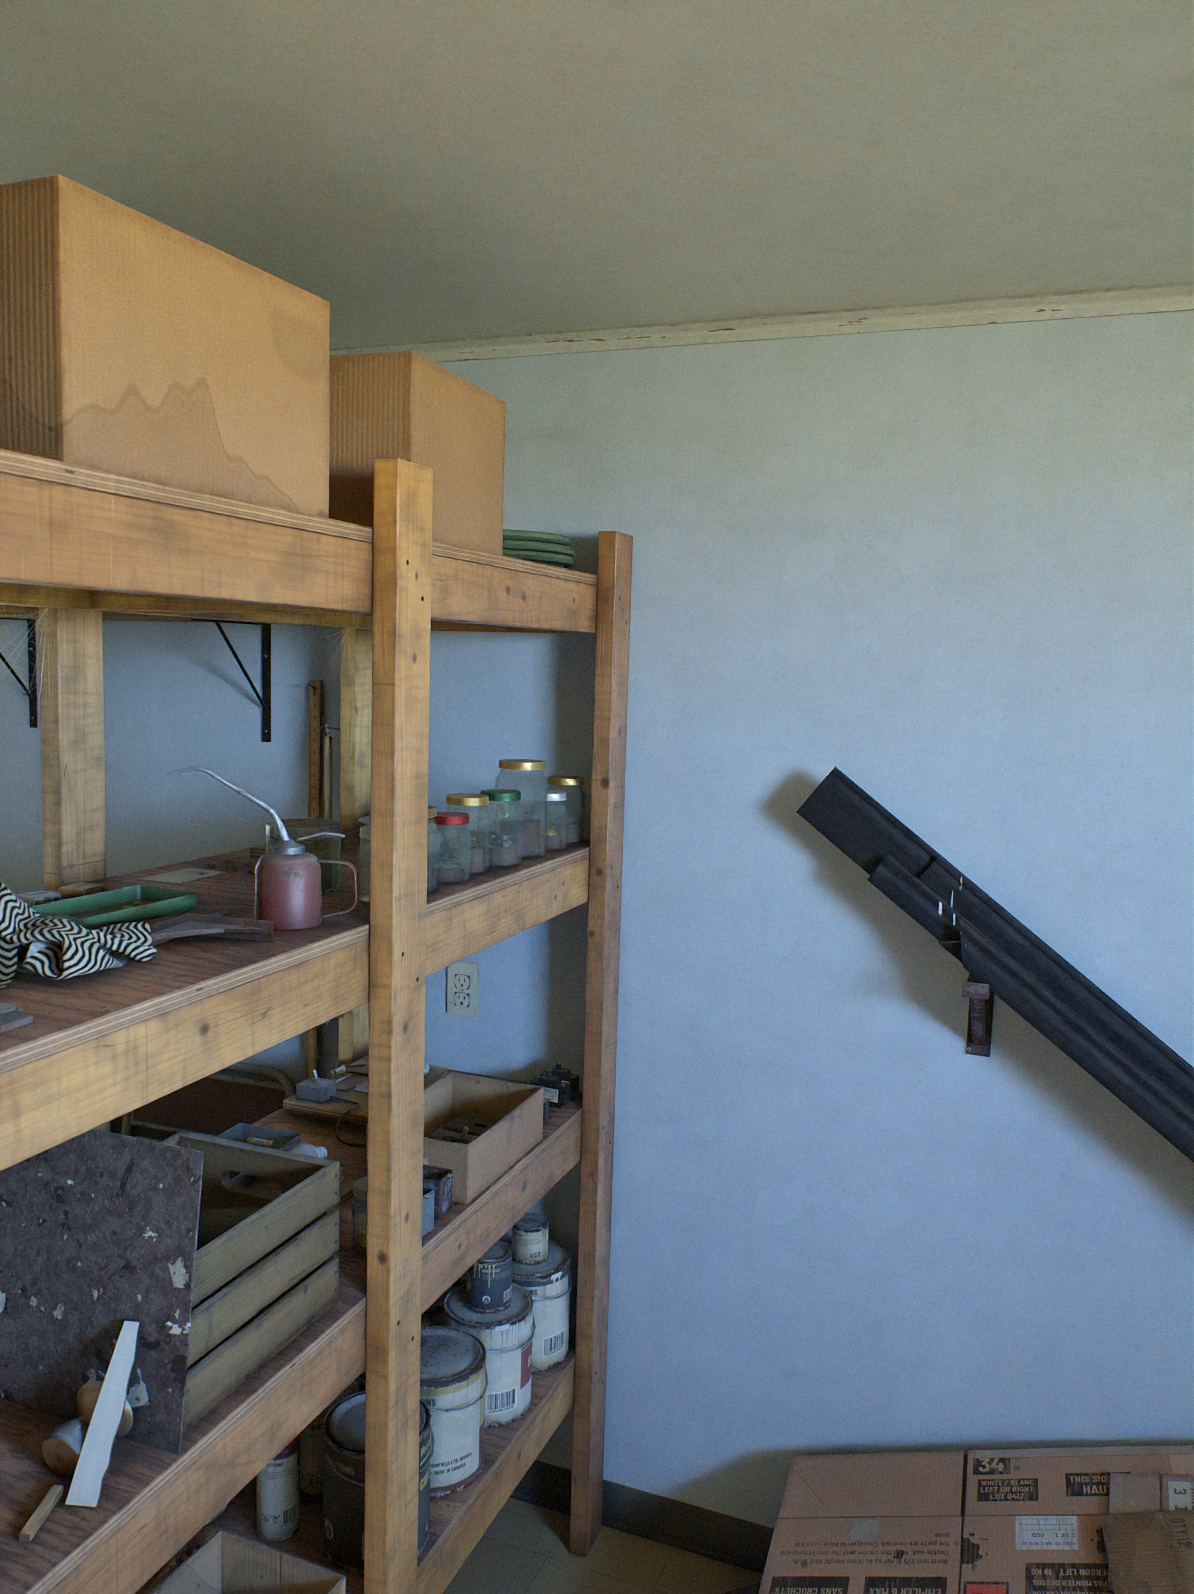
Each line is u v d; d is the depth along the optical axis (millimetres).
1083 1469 2096
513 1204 2116
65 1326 1389
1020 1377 2240
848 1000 2293
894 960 2254
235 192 1688
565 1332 2435
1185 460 2006
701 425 2295
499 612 1911
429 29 1235
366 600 1553
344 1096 2327
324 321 1464
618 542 2270
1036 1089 2183
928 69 1287
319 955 1511
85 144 1542
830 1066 2317
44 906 1570
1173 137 1431
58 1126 1128
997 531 2122
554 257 1920
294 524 1402
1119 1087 1987
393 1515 1705
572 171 1581
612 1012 2413
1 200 1127
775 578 2270
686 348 2292
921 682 2191
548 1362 2401
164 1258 1343
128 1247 1361
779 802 2306
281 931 1550
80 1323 1381
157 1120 2805
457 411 1794
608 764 2309
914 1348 2307
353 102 1403
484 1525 2092
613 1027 2424
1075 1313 2194
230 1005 1351
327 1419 1915
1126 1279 2157
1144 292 1981
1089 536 2069
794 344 2219
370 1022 1624
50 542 1073
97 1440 1277
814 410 2216
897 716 2212
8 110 1450
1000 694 2144
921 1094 2259
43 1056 1105
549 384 2398
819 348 2203
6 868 3037
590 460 2381
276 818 1568
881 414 2174
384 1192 1640
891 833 2154
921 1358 2304
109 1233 1371
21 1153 1089
